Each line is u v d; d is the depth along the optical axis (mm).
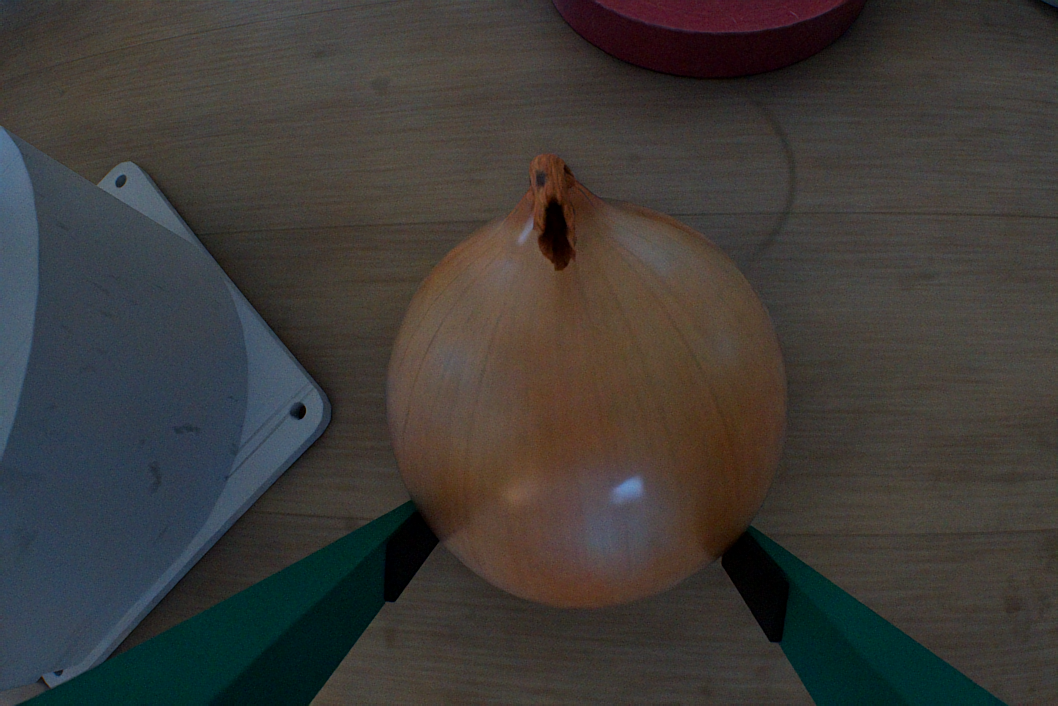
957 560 133
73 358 104
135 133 199
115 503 121
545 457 79
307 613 62
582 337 81
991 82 157
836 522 139
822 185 158
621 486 79
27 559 105
